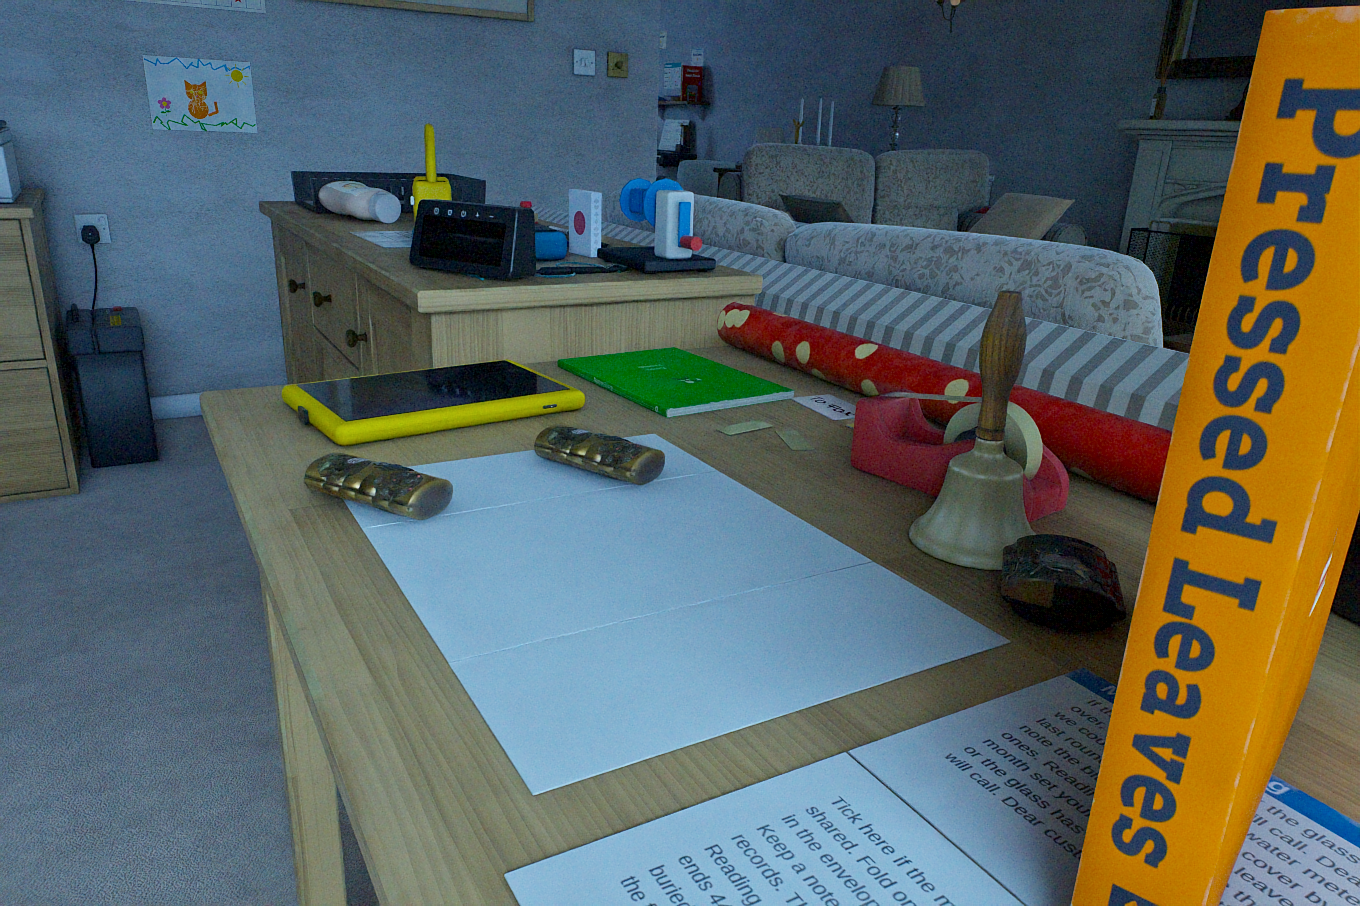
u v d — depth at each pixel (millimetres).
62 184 2890
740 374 977
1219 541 247
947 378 835
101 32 2827
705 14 7937
